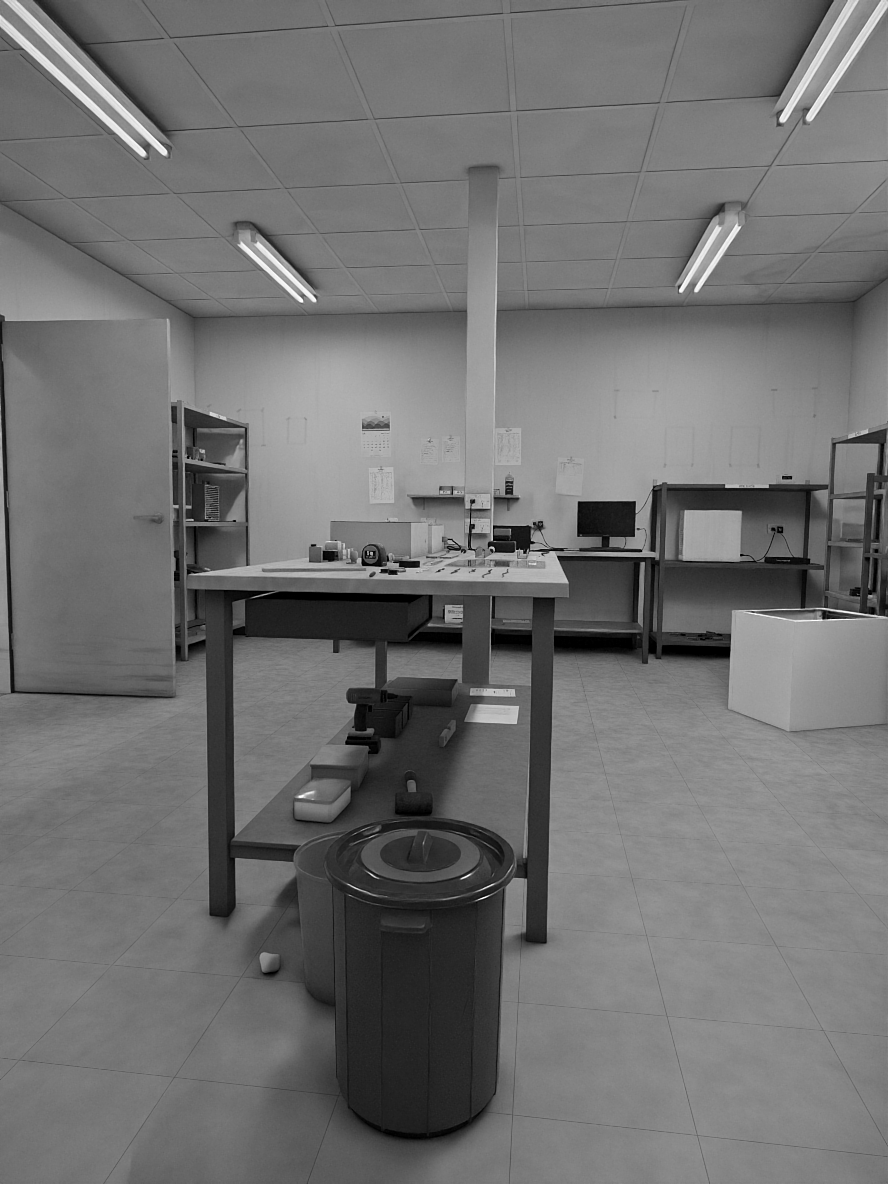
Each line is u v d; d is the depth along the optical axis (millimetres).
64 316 4654
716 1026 1489
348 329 6200
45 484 4156
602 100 3030
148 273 5222
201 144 3423
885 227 4273
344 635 1953
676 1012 1530
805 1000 1574
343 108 3112
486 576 1844
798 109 2998
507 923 1864
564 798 2720
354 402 6241
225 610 1820
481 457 3711
